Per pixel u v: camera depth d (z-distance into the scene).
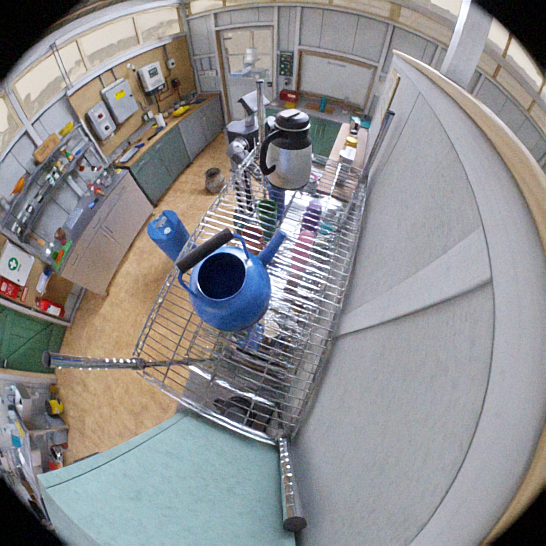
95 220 1.554
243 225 2.150
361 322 0.329
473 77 0.747
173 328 1.996
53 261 1.278
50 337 1.570
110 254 1.932
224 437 0.352
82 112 0.993
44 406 1.188
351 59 1.458
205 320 0.384
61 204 1.370
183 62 1.759
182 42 1.418
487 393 0.059
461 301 0.117
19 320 1.021
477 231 0.108
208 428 0.363
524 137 0.779
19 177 0.643
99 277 1.846
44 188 1.013
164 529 0.068
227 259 0.500
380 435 0.143
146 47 1.032
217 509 0.134
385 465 0.109
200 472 0.201
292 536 0.108
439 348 0.126
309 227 0.793
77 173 1.424
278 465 0.302
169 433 0.269
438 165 0.189
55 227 1.388
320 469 0.206
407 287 0.212
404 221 0.281
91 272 1.703
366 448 0.150
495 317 0.075
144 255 2.301
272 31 1.319
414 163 0.275
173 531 0.071
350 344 0.351
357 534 0.066
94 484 0.070
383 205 0.424
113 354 1.839
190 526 0.088
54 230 1.385
